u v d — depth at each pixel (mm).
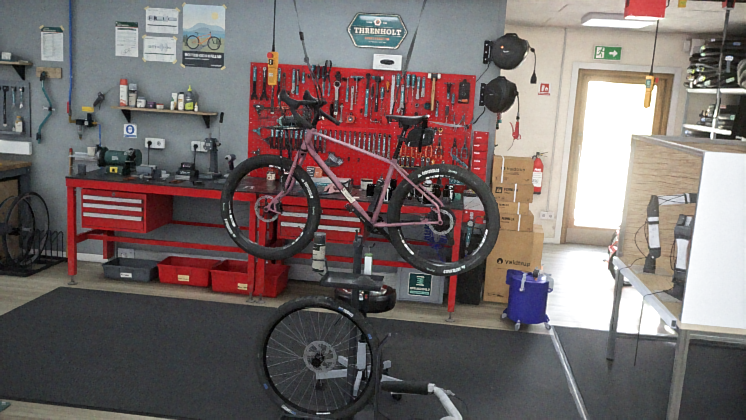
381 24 6091
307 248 6503
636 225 4896
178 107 6329
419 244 6307
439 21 6036
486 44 6010
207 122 6402
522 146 8776
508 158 6053
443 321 5662
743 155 3338
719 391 4591
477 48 6033
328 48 6188
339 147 6298
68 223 5942
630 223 4899
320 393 4197
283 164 4712
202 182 5860
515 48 5793
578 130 8735
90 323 5113
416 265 4586
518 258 6169
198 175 6391
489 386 4446
